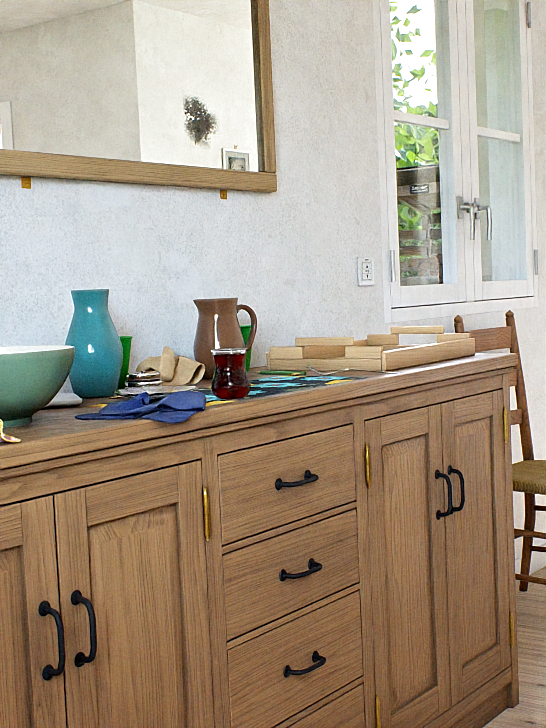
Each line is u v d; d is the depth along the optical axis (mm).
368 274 3127
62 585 1576
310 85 2910
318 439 2091
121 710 1676
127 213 2365
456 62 3567
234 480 1888
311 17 2912
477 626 2635
